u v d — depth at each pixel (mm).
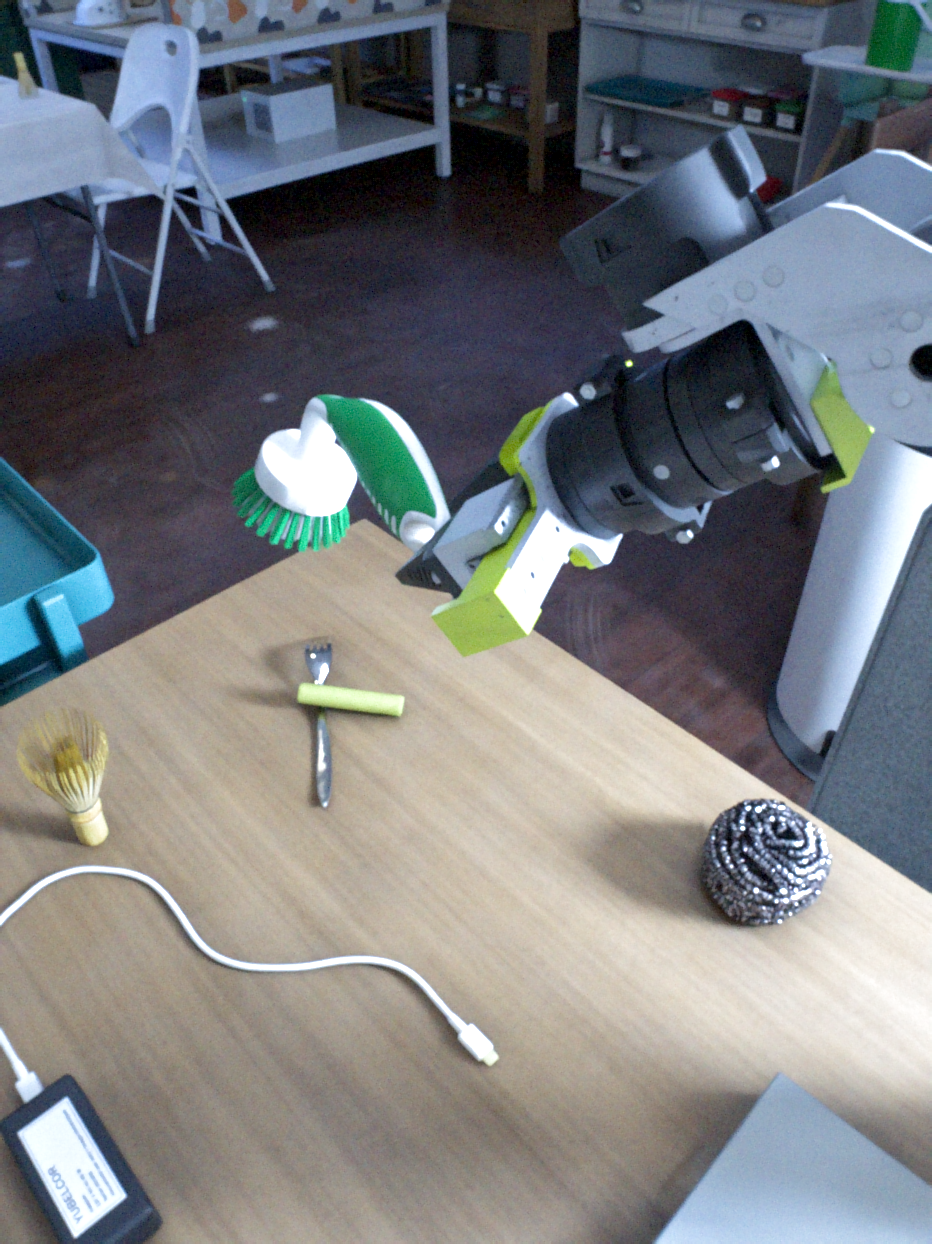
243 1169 517
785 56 3588
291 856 675
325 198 4195
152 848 683
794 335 288
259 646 845
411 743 754
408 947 619
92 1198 481
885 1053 556
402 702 767
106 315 3268
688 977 598
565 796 710
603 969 604
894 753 838
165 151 4025
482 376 2833
